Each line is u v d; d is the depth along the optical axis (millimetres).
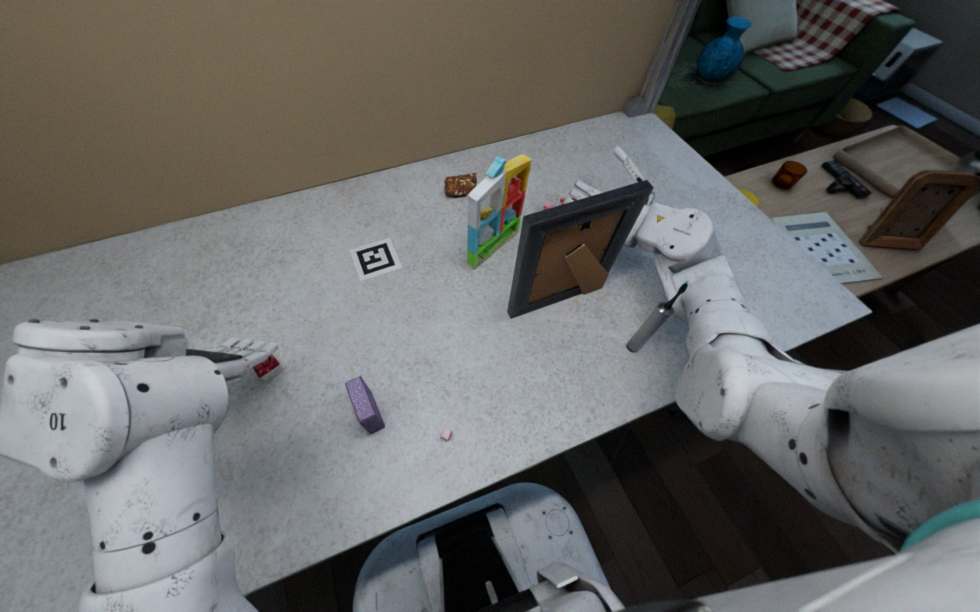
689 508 1188
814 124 1985
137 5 533
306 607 1048
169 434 288
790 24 1777
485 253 751
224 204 819
